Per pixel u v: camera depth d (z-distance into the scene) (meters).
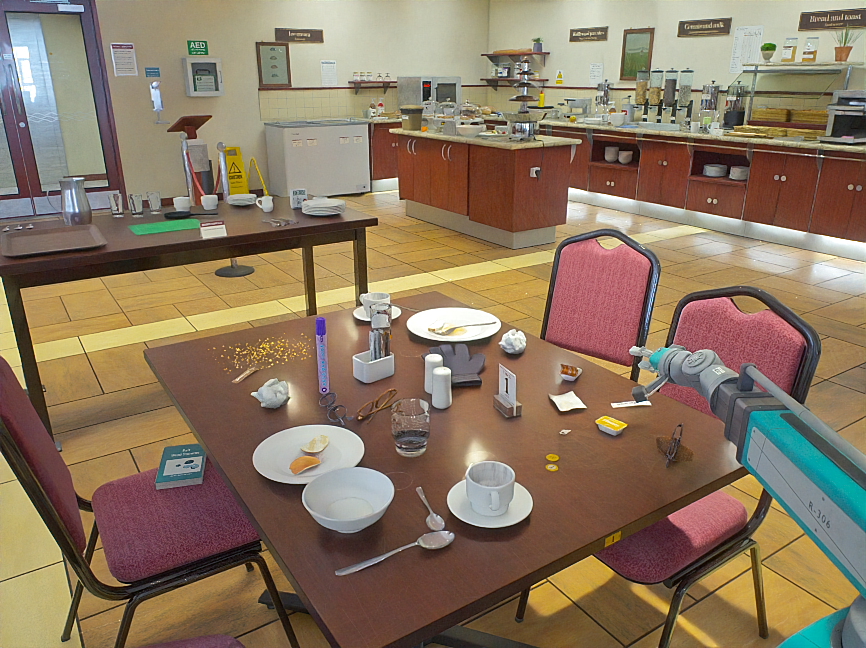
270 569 2.108
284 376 1.663
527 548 1.061
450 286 4.882
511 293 4.724
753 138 5.885
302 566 1.024
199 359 1.763
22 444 1.287
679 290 4.780
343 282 4.981
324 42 8.322
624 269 2.277
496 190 5.835
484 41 9.565
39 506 1.307
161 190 7.790
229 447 1.349
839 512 0.810
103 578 2.073
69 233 2.908
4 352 3.749
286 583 2.051
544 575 1.030
